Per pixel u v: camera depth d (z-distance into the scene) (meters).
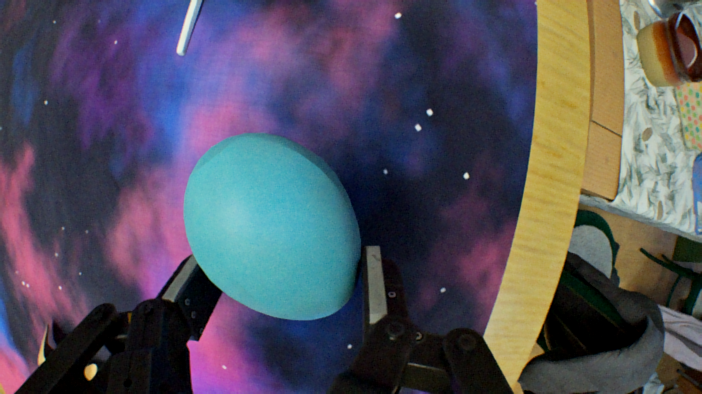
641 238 1.149
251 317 0.251
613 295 0.306
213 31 0.216
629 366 0.210
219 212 0.072
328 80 0.225
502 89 0.227
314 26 0.218
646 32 0.275
